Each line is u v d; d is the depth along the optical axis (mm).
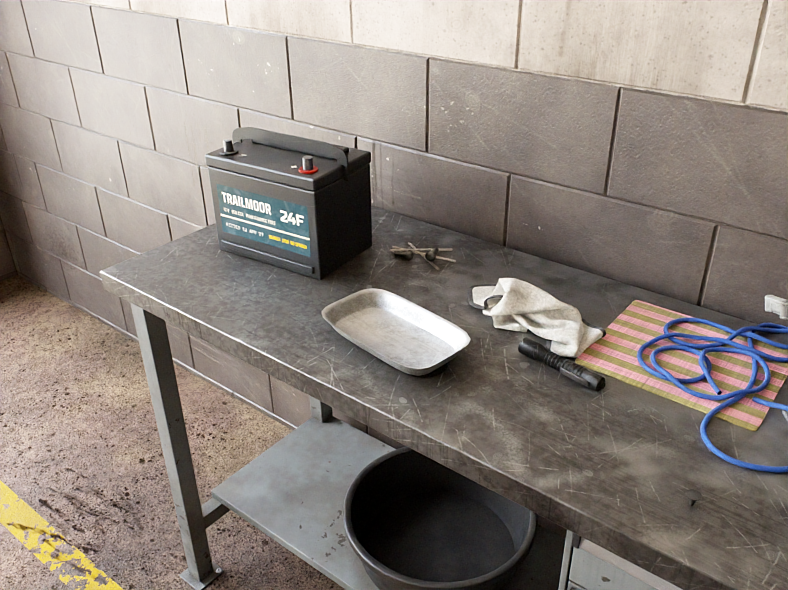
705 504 872
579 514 867
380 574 1455
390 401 1049
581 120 1306
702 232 1248
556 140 1352
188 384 2558
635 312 1251
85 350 2749
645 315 1242
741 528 840
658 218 1288
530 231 1467
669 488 895
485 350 1159
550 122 1345
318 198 1289
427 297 1307
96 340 2808
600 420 1008
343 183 1343
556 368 1099
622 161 1288
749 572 787
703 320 1214
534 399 1050
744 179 1172
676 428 992
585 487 898
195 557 1788
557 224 1421
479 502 1772
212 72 1887
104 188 2482
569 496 885
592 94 1274
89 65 2233
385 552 1644
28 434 2336
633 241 1335
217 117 1946
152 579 1848
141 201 2358
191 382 2568
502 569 1450
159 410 1579
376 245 1493
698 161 1206
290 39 1669
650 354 1141
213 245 1500
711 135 1177
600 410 1027
